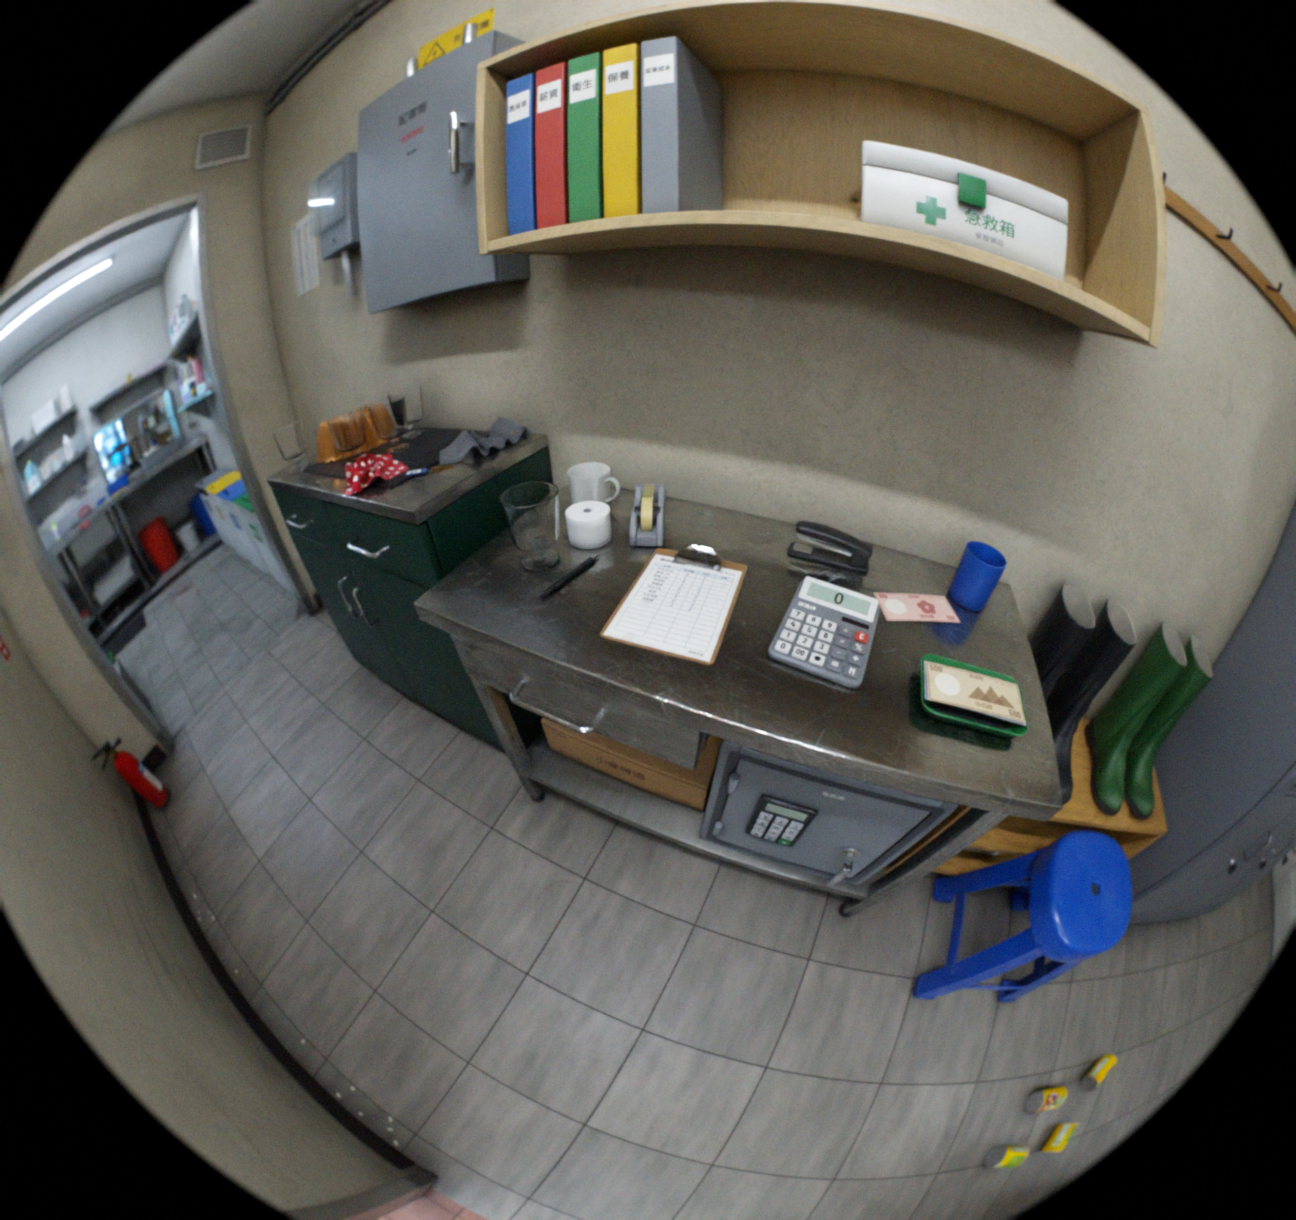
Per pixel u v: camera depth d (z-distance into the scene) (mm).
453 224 592
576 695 612
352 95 427
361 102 450
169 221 714
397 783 1142
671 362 745
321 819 1000
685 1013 690
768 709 496
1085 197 218
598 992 731
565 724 599
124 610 1757
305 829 961
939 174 255
